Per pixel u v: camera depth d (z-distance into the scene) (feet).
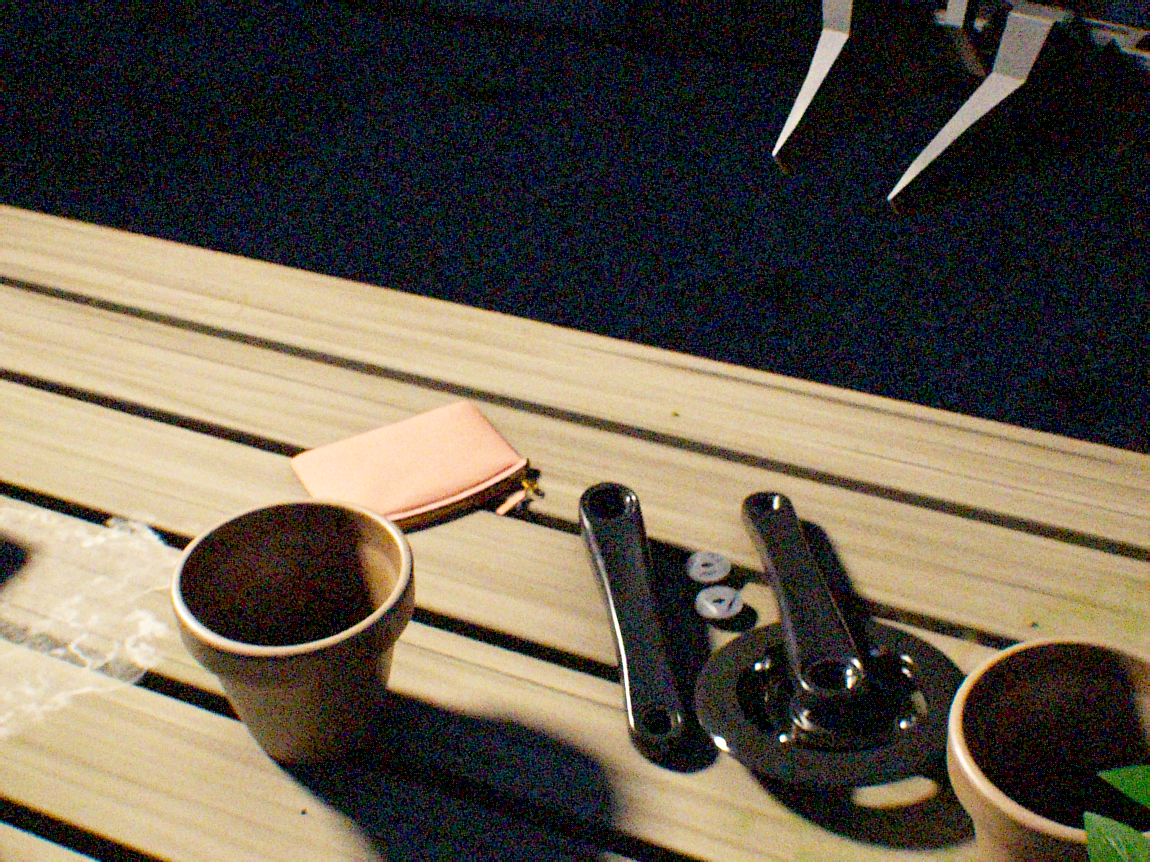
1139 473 3.127
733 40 11.238
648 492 3.142
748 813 2.478
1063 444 3.213
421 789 2.545
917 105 10.562
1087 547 3.007
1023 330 8.295
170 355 3.623
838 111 2.104
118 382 3.542
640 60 11.359
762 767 2.449
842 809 2.477
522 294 8.800
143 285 3.886
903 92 2.166
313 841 2.469
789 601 2.726
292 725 2.492
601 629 2.829
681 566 2.958
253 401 3.459
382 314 3.730
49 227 4.152
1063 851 2.024
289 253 9.285
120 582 2.988
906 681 2.695
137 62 11.713
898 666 2.684
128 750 2.640
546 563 2.981
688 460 3.222
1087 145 1.898
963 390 7.877
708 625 2.826
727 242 9.176
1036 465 3.161
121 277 3.923
